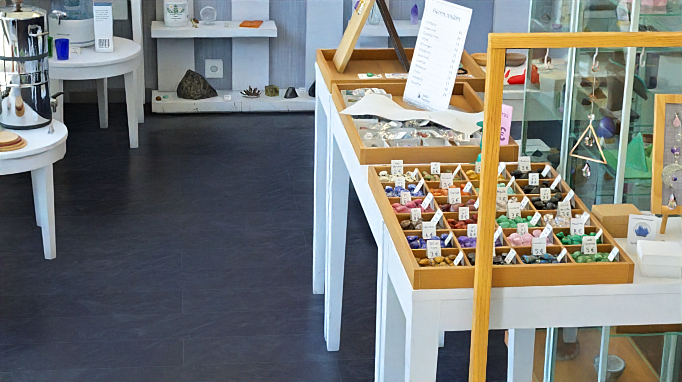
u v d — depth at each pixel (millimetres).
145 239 4914
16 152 4491
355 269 4686
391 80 3888
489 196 2448
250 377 3898
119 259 4727
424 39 3751
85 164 5724
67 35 5847
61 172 5616
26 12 4630
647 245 2664
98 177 5566
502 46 2358
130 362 3974
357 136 3343
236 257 4768
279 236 4971
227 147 5995
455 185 3044
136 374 3902
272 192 5434
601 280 2590
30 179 5523
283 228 5050
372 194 3060
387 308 2888
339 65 4093
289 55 6695
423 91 3735
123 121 6346
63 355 4009
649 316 2628
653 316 2629
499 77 2376
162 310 4327
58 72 5652
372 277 4621
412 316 2565
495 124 2404
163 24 6443
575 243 2699
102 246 4840
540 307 2593
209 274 4616
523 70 4195
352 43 4060
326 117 4257
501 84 2381
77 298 4403
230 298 4428
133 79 5849
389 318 2897
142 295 4437
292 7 6618
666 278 2628
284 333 4183
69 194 5360
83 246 4837
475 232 2737
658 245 2666
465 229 2752
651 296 2614
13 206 5215
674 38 2392
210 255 4780
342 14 6619
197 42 6617
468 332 4219
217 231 5006
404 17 6703
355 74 4077
